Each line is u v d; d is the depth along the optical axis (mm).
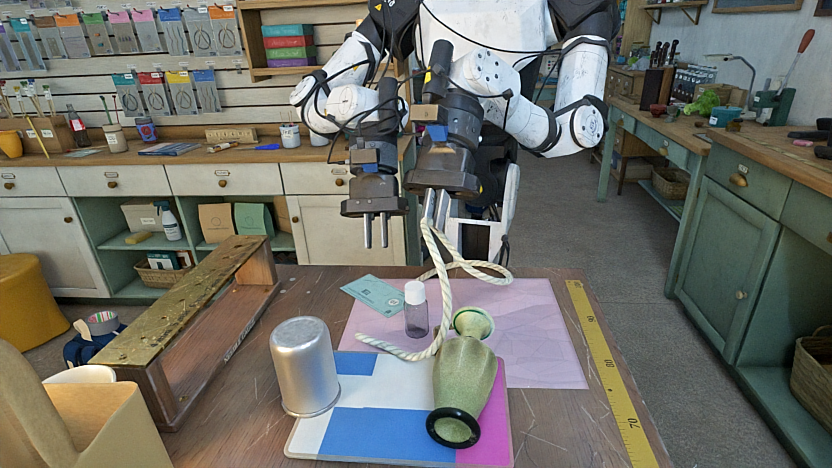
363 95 770
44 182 2119
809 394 1468
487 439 491
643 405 529
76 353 1621
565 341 639
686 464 1455
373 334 674
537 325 675
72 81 2280
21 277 2061
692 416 1626
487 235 1154
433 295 763
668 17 3617
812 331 1595
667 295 2293
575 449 479
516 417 521
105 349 505
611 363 593
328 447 492
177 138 2352
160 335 524
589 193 3722
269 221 2245
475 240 1173
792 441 1401
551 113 800
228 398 570
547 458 471
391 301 747
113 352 500
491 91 688
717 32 2898
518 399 546
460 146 678
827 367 1486
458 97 671
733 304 1693
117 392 292
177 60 2175
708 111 2431
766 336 1624
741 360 1682
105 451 257
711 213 1851
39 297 2161
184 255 2480
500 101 706
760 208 1530
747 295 1596
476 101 680
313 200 2008
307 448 492
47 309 2202
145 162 1999
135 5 2082
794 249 1466
